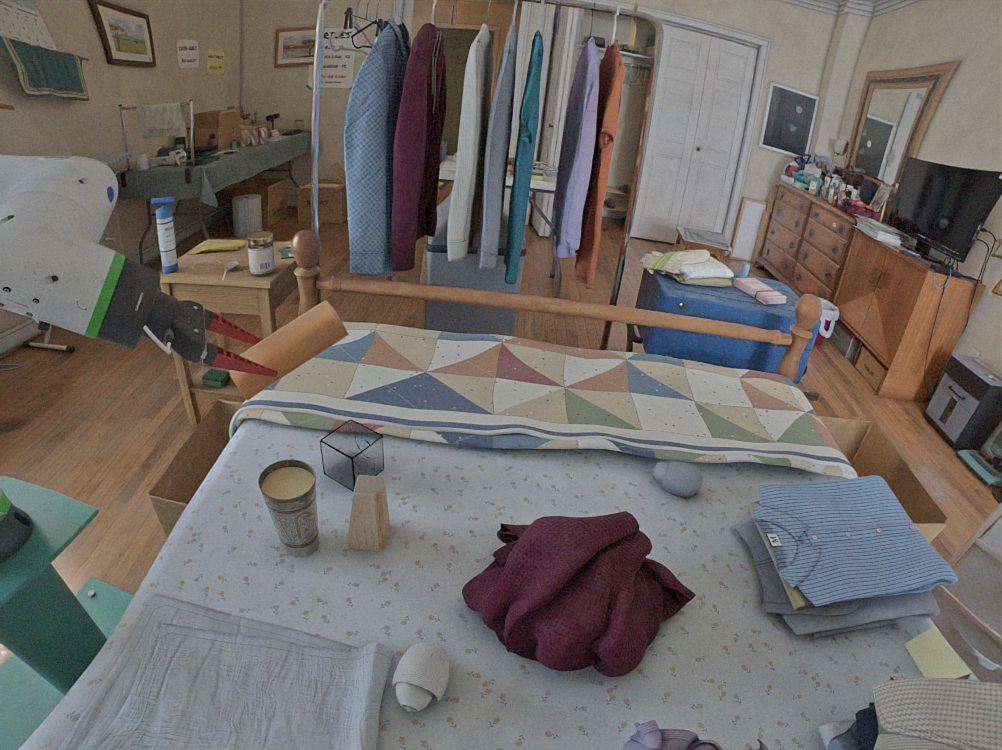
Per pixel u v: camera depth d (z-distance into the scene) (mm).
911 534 753
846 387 2698
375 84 1164
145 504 1465
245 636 598
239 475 861
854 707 570
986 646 1041
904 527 770
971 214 2214
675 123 4104
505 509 876
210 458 1496
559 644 588
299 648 600
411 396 1094
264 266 1488
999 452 1999
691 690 608
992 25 2405
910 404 2628
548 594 627
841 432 1513
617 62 1133
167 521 1188
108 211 514
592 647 604
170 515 1173
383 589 712
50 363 2049
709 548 838
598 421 1083
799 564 709
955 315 2345
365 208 1315
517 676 617
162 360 2195
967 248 2243
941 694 455
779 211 4048
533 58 1141
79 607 873
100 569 1216
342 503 846
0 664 970
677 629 697
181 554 692
